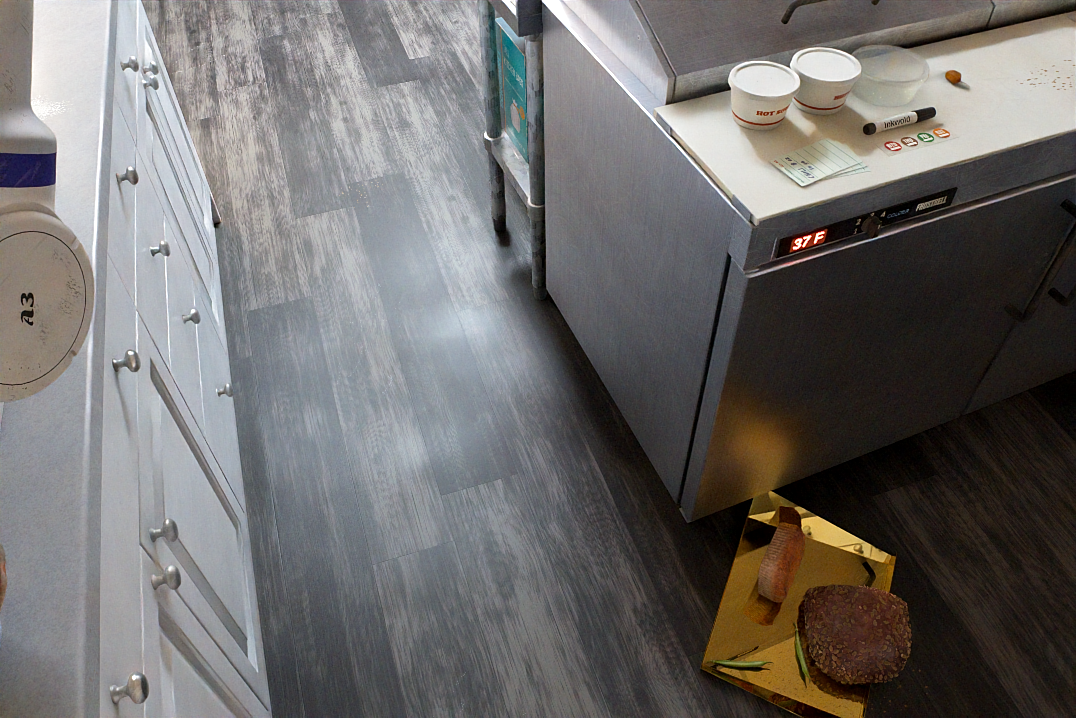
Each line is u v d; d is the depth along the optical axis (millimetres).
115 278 1167
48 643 684
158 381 1281
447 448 1933
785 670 1567
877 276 1277
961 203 1244
